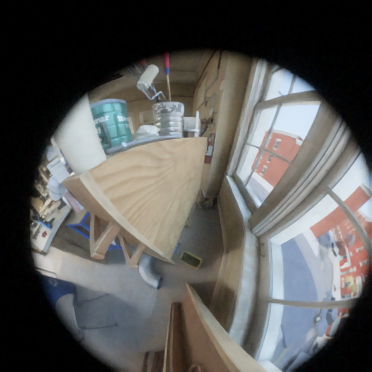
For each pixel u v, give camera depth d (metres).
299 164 0.211
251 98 0.331
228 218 1.131
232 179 1.078
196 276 0.913
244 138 0.692
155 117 0.218
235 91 0.364
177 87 0.978
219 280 0.825
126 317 0.484
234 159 0.929
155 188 0.273
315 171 0.155
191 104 1.574
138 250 0.310
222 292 0.653
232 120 0.675
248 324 0.245
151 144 0.177
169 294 0.755
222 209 1.423
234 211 0.952
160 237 0.399
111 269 0.760
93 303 0.412
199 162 0.779
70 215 0.338
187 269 0.950
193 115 1.740
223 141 0.910
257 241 0.536
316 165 0.142
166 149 0.250
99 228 0.187
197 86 0.838
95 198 0.093
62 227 0.265
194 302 0.392
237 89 0.340
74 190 0.089
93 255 0.120
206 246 1.155
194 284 0.856
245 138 0.691
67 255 0.562
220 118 0.653
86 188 0.073
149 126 0.202
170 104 0.178
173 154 0.306
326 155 0.094
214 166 1.221
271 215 0.403
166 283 0.822
